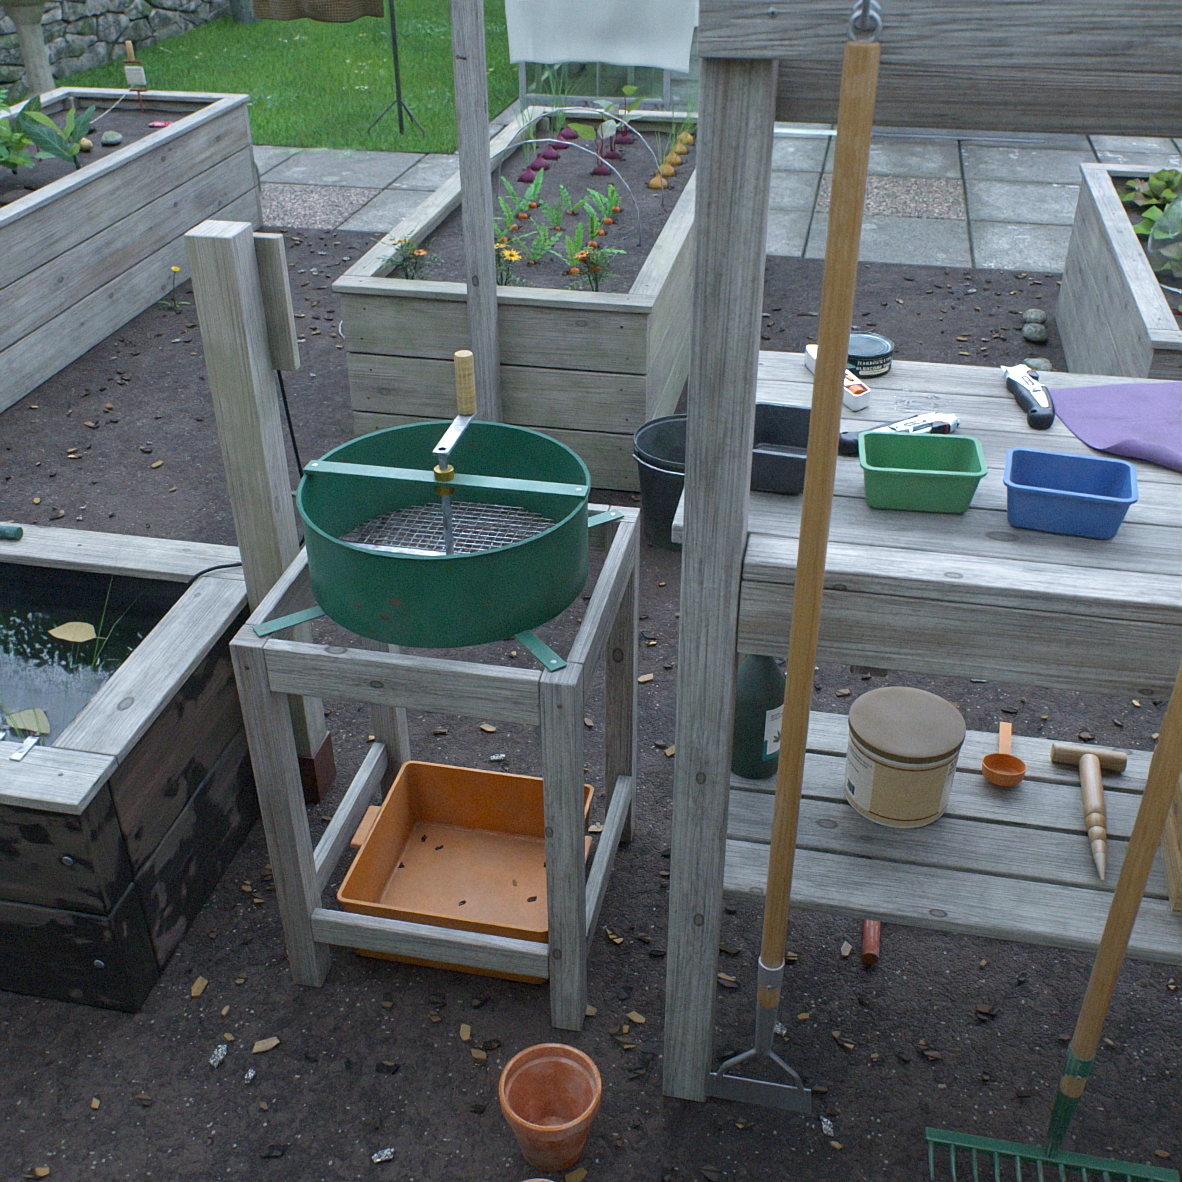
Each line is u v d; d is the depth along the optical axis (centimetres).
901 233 499.4
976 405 161.2
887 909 161.8
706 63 106.0
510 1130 173.4
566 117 460.5
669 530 296.9
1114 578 127.2
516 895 208.7
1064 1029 186.7
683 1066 173.4
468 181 281.3
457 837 220.0
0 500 322.6
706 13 102.3
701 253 114.4
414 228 314.1
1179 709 122.1
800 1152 170.5
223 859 212.5
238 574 212.4
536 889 209.8
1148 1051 183.4
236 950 200.0
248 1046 185.0
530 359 310.3
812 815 176.4
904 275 459.0
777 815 138.9
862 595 129.6
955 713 174.0
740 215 111.9
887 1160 169.4
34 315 375.0
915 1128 173.4
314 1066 182.1
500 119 661.2
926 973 195.4
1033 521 133.9
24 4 635.7
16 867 176.9
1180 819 161.8
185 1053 184.1
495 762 237.2
